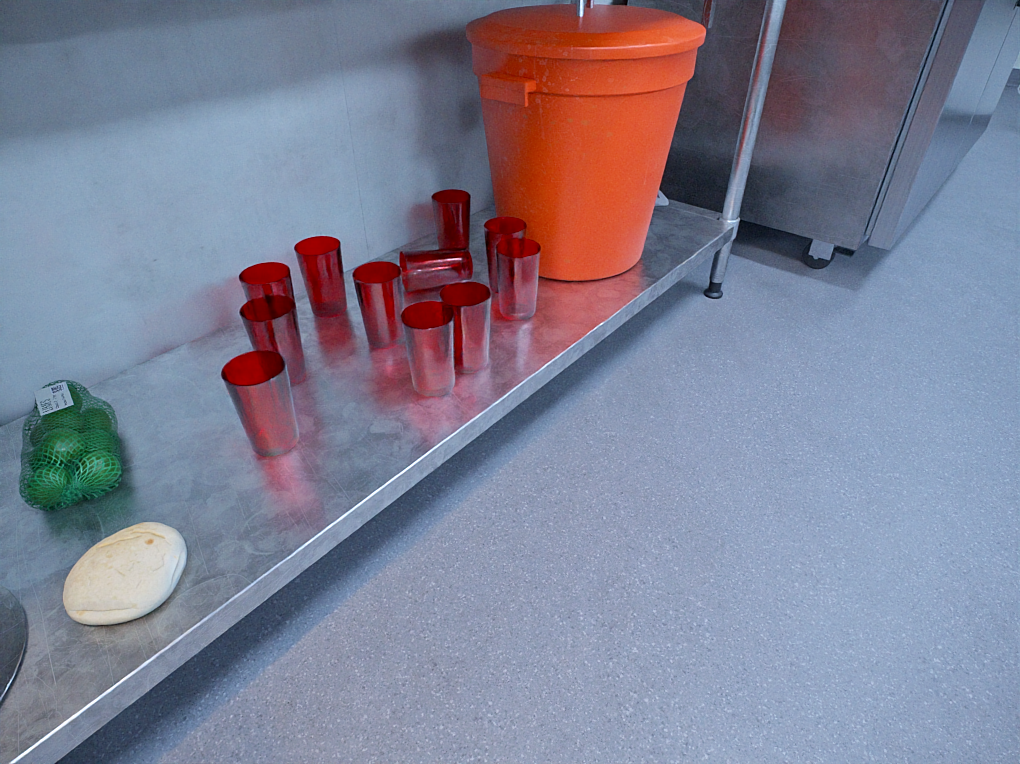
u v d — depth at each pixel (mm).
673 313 1604
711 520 1068
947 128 1549
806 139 1583
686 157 1805
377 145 1329
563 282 1297
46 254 941
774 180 1678
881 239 1580
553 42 1000
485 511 1085
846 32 1428
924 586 965
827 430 1249
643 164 1160
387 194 1400
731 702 826
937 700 828
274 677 853
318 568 993
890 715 813
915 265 1813
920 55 1363
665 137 1166
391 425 945
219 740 789
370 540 1036
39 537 779
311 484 849
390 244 1464
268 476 861
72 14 857
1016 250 1889
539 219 1219
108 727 802
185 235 1090
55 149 900
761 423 1266
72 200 940
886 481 1140
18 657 647
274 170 1171
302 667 864
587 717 811
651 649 885
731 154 1719
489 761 770
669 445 1216
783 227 1720
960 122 1703
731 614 928
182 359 1081
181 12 956
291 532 785
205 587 722
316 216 1280
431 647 887
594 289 1274
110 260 1012
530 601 945
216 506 819
